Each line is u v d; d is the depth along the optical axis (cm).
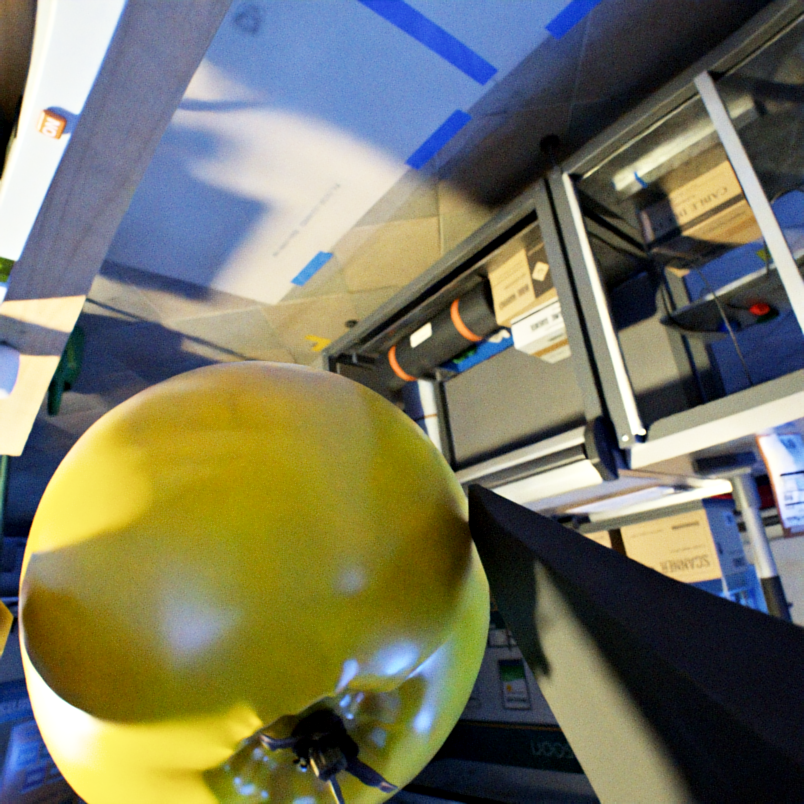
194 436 8.0
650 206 147.6
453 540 9.0
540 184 139.1
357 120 127.5
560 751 567.7
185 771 7.2
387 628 7.6
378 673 7.6
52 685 7.7
